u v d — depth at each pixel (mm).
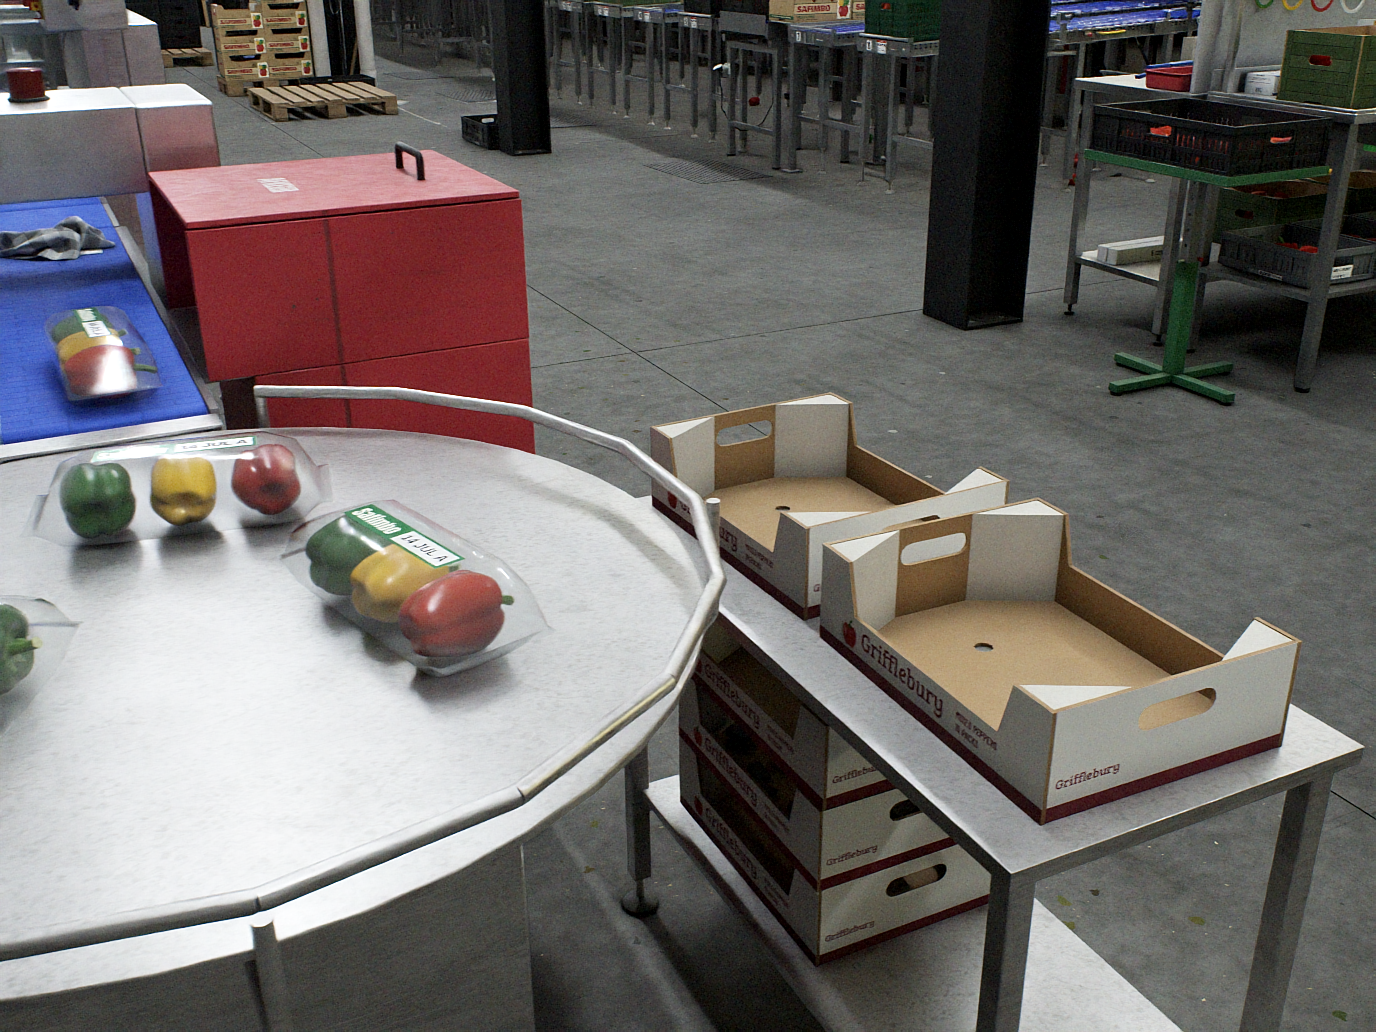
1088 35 7495
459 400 1652
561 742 1051
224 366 1855
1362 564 3344
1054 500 3729
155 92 2357
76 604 1273
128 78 4037
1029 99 5078
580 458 4057
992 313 5430
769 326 5345
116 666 1166
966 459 4017
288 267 1846
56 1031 1083
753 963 2090
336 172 2109
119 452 1399
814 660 1536
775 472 2023
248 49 12533
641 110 11412
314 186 1999
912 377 4736
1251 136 4009
